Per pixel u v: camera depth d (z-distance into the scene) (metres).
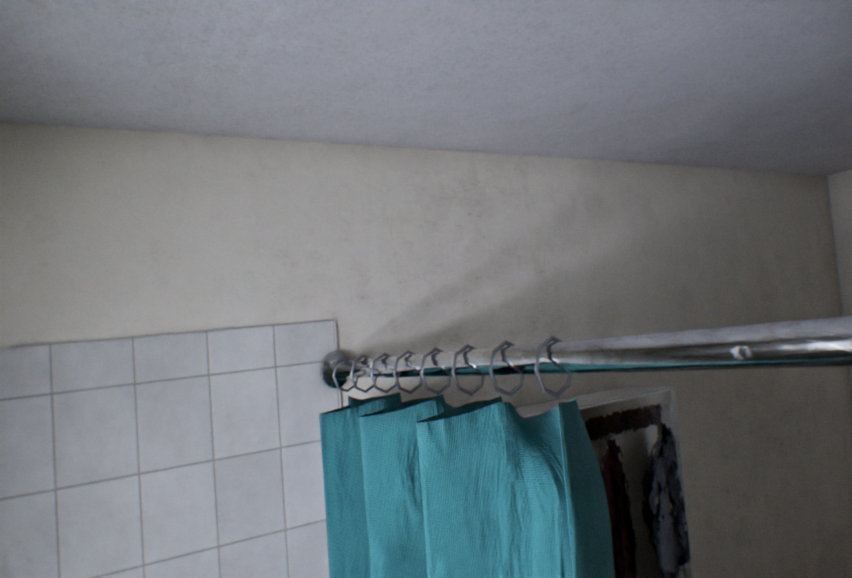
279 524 1.034
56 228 0.916
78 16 0.657
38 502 0.871
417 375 0.831
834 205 1.982
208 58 0.779
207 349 1.002
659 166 1.594
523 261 1.346
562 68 0.934
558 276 1.391
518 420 0.680
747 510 1.647
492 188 1.322
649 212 1.560
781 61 1.002
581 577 0.601
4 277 0.879
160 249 0.985
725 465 1.619
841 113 1.327
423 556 0.780
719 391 1.633
